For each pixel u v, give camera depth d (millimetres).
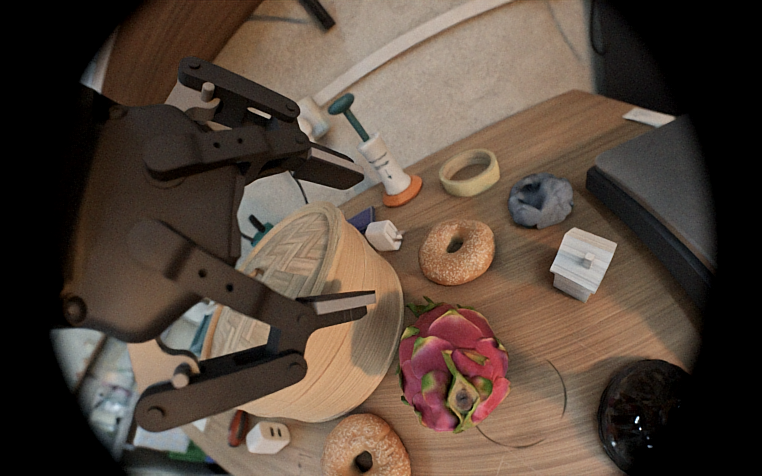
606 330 103
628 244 120
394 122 411
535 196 192
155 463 657
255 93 73
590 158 188
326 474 121
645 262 103
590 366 98
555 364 115
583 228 157
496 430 110
